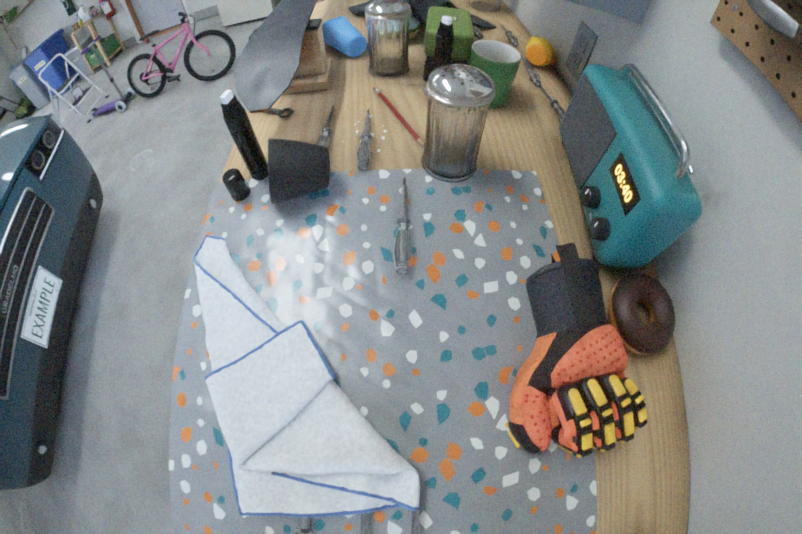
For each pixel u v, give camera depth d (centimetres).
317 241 38.7
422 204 41.1
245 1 233.3
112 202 155.7
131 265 136.4
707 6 17.5
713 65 20.8
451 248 38.4
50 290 82.7
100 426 99.3
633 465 26.8
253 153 38.4
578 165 39.5
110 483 87.6
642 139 27.2
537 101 52.3
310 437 28.4
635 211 27.5
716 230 26.1
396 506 26.1
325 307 35.1
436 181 42.8
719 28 16.4
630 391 24.4
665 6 24.4
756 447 16.1
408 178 42.9
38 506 66.5
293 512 24.9
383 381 31.8
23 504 61.7
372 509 25.4
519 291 36.1
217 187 42.6
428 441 29.2
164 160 168.8
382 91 52.1
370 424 29.0
